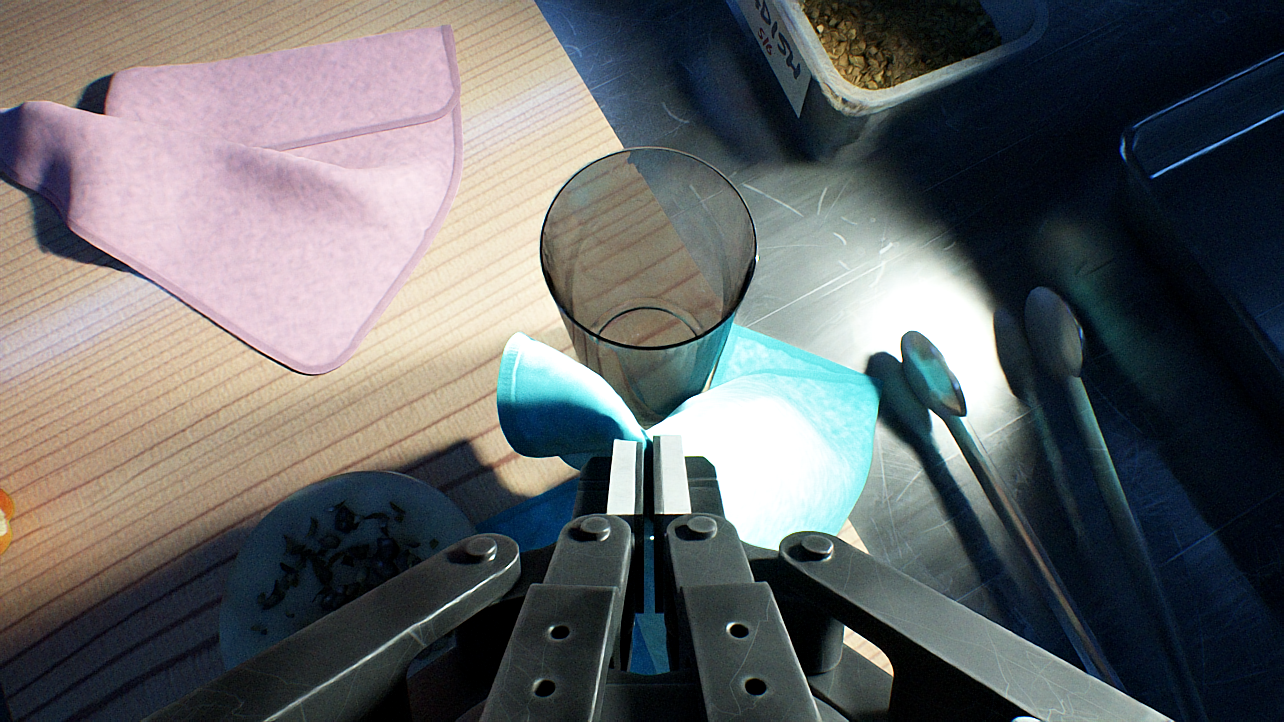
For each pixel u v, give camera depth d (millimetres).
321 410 333
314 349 338
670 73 380
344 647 89
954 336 344
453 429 330
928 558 319
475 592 100
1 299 346
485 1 387
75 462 327
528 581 109
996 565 318
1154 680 307
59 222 356
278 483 324
